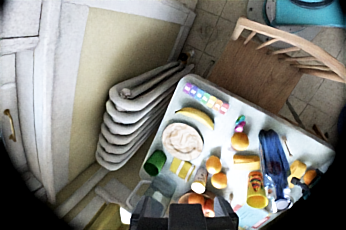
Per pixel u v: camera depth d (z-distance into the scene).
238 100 0.585
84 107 0.601
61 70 0.410
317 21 0.379
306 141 0.519
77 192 0.663
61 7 0.330
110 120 0.631
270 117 0.554
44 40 0.306
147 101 0.636
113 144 0.675
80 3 0.367
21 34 0.275
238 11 1.168
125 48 0.669
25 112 0.420
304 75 1.090
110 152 0.696
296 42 0.371
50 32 0.304
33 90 0.373
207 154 0.682
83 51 0.474
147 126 0.862
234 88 0.865
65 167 0.618
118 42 0.608
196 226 0.112
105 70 0.617
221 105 0.585
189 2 1.099
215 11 1.228
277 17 0.418
